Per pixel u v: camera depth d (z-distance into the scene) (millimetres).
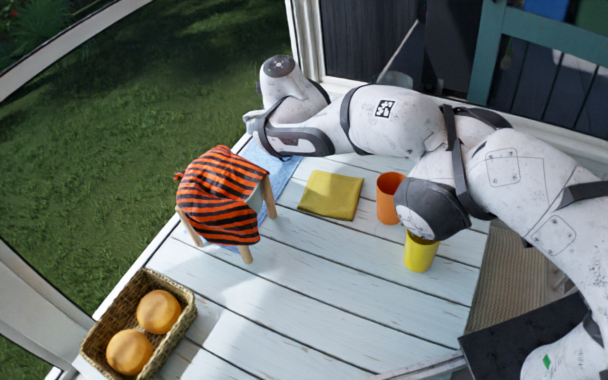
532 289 938
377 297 753
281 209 946
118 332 738
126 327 745
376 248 837
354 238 862
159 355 649
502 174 376
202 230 737
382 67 2638
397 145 498
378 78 2680
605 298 307
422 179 470
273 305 765
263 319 745
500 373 575
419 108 480
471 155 449
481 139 471
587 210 324
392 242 852
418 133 483
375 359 663
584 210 325
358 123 543
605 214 315
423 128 482
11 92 531
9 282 567
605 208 318
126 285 746
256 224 758
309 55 1450
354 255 830
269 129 722
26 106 3299
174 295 788
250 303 773
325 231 885
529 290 937
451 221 447
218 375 668
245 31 3543
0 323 583
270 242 879
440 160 472
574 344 431
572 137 1176
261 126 738
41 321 646
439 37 2127
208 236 742
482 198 414
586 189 328
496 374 576
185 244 899
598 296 317
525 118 1235
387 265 803
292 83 751
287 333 719
